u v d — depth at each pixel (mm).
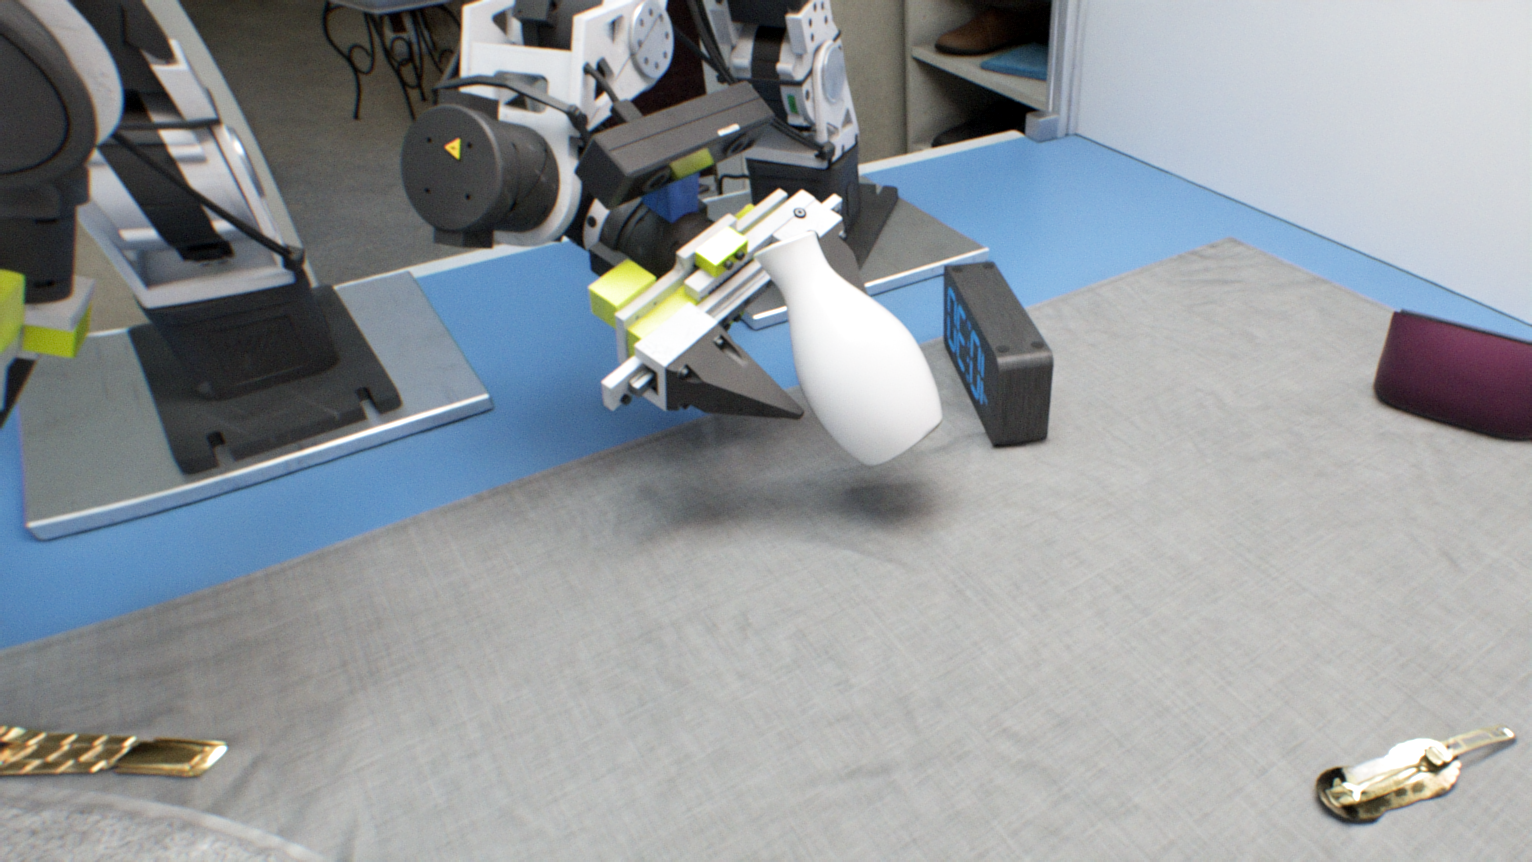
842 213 853
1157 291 854
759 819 431
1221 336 793
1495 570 576
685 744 462
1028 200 1015
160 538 566
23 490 597
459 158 480
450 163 482
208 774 441
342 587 537
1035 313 816
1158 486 631
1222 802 445
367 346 699
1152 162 1103
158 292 597
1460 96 804
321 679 485
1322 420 698
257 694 477
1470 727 483
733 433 664
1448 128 822
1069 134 1179
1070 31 1100
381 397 647
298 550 561
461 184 482
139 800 427
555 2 533
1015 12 2067
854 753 460
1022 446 662
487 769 447
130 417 638
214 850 408
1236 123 994
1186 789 450
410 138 485
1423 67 820
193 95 551
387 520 584
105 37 363
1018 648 515
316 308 656
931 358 752
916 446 659
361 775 442
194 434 609
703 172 3206
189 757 444
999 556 572
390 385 659
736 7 741
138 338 698
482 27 525
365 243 2974
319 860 405
